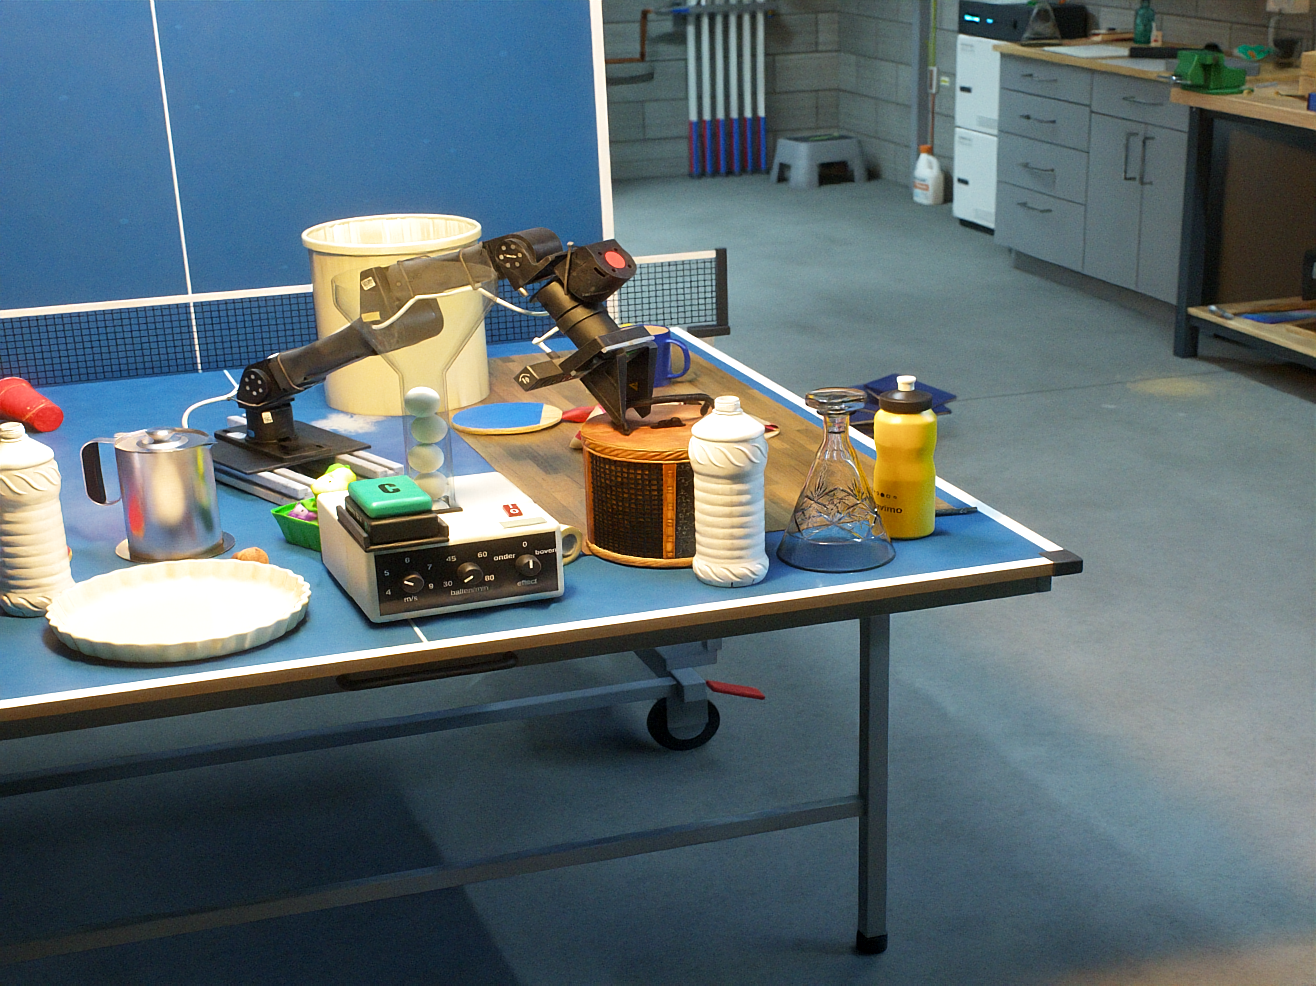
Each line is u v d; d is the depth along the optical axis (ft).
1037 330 21.433
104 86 11.831
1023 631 13.500
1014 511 15.843
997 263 24.708
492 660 7.744
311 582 8.224
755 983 9.464
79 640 7.444
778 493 9.174
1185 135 20.443
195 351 12.492
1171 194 20.836
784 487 9.255
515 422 10.212
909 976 9.495
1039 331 21.389
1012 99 23.447
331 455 9.447
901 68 29.607
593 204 12.984
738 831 9.227
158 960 9.762
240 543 8.692
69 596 7.894
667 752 11.843
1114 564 14.676
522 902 10.221
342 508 7.803
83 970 9.689
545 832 10.929
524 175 12.783
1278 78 20.118
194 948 9.860
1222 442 17.477
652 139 31.020
